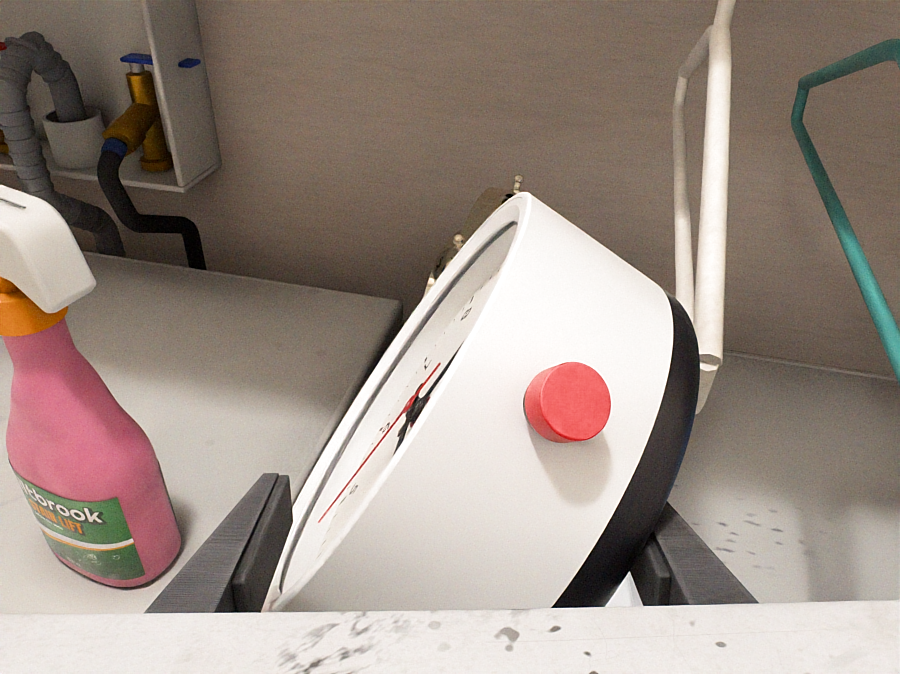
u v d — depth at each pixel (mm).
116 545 371
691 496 461
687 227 306
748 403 538
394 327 626
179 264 793
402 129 642
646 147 598
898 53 270
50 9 654
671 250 644
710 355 194
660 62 559
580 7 551
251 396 531
